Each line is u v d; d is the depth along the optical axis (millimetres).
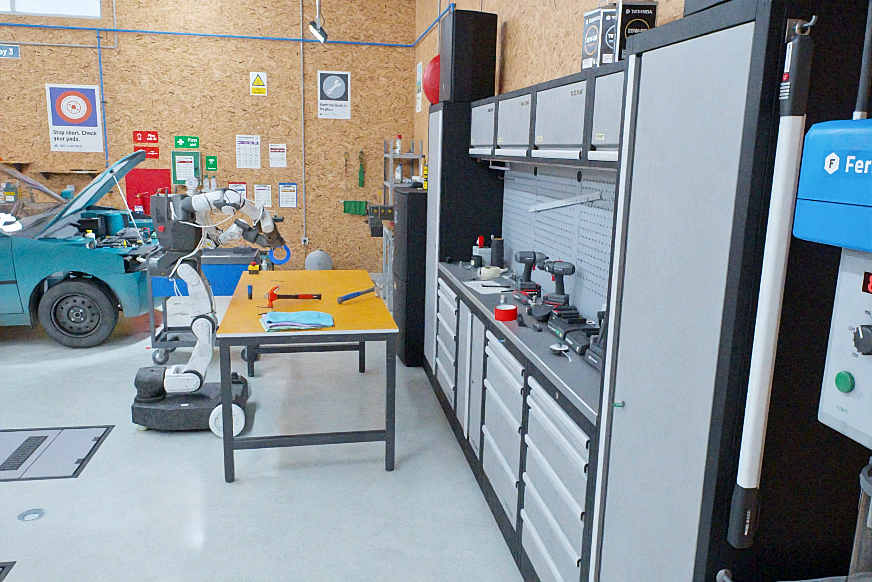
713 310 1411
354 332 3454
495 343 3120
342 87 8864
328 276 4849
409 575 2774
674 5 2453
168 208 3881
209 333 4075
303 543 2977
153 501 3291
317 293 4282
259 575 2748
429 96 5153
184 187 8775
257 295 4180
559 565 2341
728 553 1452
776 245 1275
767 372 1325
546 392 2463
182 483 3472
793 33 1238
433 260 4851
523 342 2740
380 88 8952
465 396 3775
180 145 8663
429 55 7798
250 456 3792
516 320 3093
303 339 3419
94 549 2893
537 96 3097
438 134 4599
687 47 1499
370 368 5355
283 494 3390
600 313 2855
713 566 1452
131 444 3902
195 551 2898
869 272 788
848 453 1454
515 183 4328
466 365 3742
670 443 1590
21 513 3152
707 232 1430
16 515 3137
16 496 3303
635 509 1770
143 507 3235
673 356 1572
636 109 1786
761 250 1320
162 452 3812
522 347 2729
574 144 2665
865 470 874
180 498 3326
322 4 8621
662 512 1630
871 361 787
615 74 2286
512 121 3499
